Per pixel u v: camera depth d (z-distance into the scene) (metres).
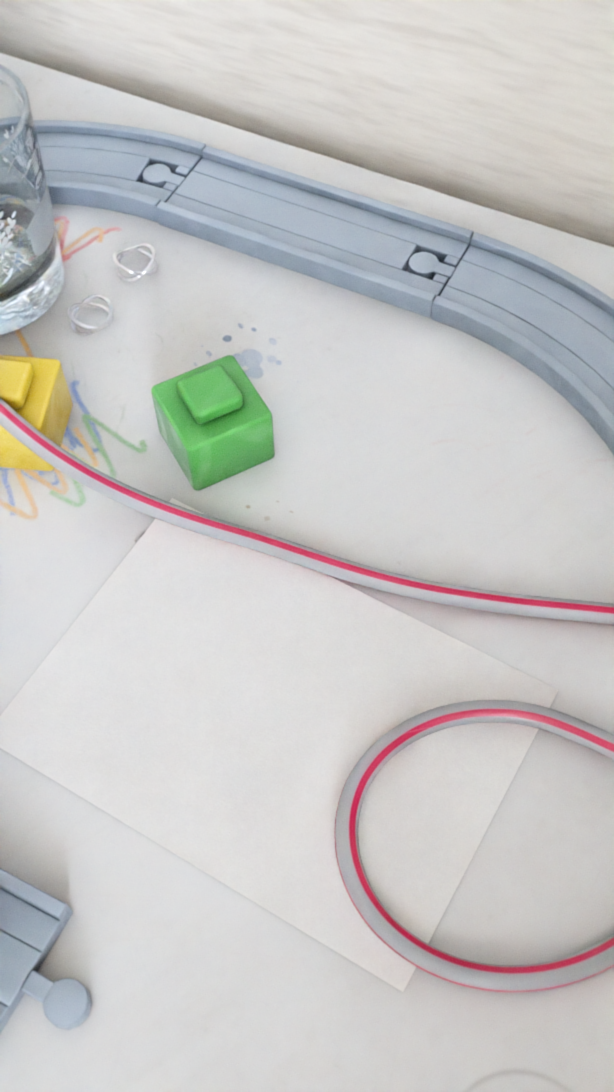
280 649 0.439
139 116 0.617
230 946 0.381
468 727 0.421
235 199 0.568
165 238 0.565
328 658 0.437
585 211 0.593
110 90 0.629
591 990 0.371
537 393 0.507
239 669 0.435
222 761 0.415
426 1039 0.364
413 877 0.391
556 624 0.444
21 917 0.379
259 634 0.443
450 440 0.494
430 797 0.406
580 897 0.387
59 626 0.448
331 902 0.387
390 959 0.377
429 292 0.525
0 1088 0.359
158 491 0.482
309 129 0.637
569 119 0.555
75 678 0.434
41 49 0.686
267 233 0.554
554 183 0.588
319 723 0.423
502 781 0.409
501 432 0.495
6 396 0.463
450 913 0.385
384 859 0.395
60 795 0.410
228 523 0.462
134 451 0.494
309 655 0.438
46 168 0.583
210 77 0.641
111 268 0.554
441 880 0.390
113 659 0.438
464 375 0.513
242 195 0.569
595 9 0.505
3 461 0.485
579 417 0.499
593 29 0.513
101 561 0.464
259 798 0.407
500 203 0.615
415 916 0.384
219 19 0.606
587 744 0.410
